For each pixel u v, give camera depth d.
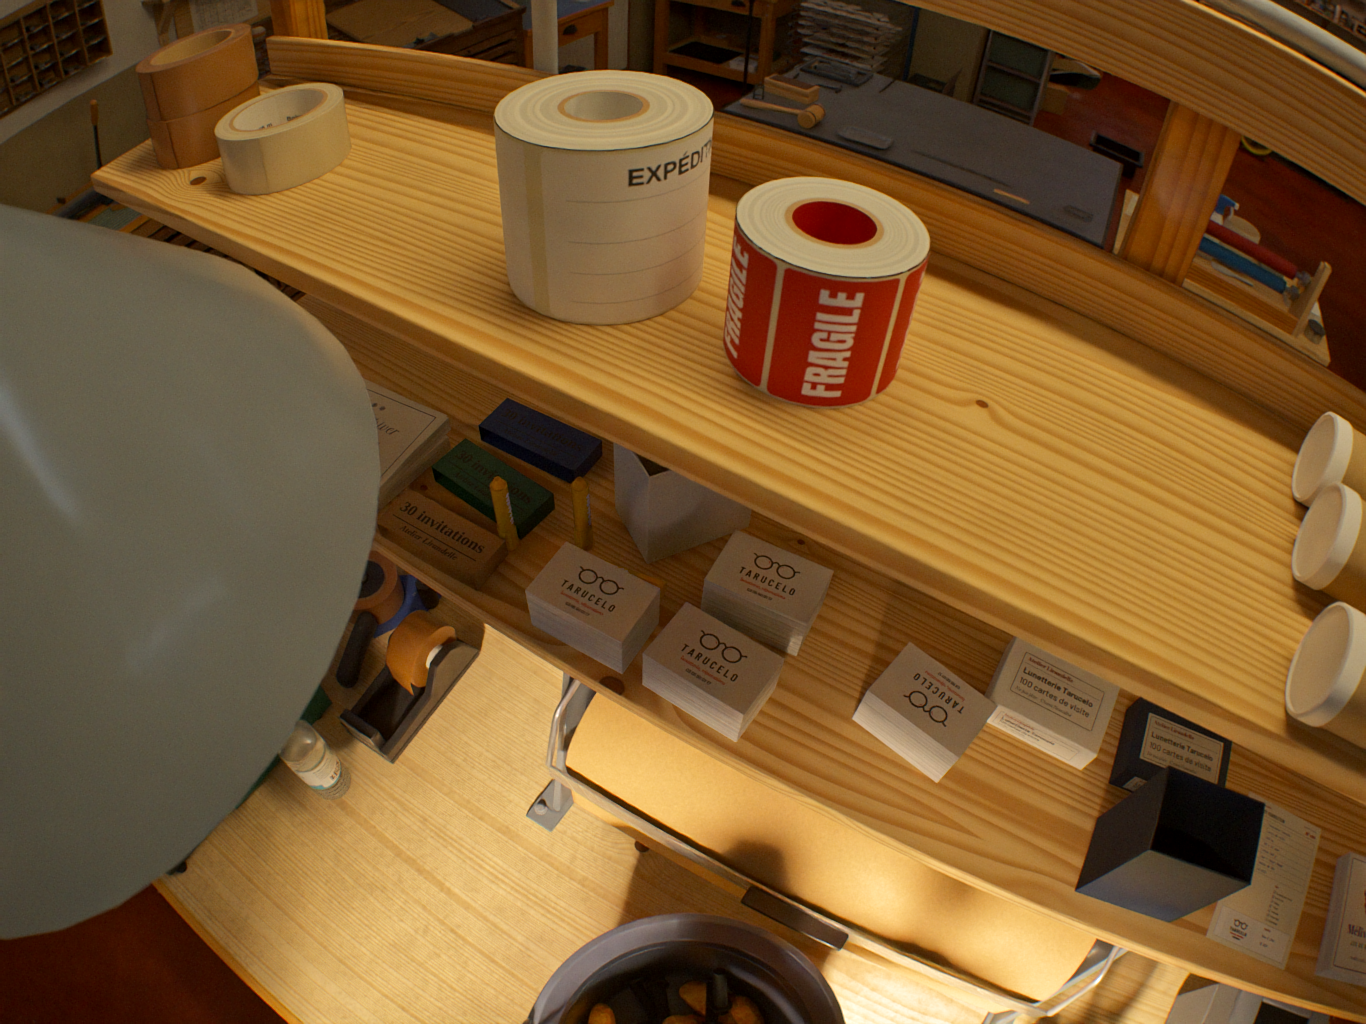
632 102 0.398
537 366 0.402
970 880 0.514
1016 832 0.531
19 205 1.958
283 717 0.205
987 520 0.347
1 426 0.157
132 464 0.186
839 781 0.563
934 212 0.475
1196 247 0.395
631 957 0.757
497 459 0.734
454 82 0.609
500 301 0.438
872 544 0.342
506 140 0.364
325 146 0.533
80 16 1.791
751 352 0.385
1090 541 0.341
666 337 0.421
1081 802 0.544
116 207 2.002
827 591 0.677
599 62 3.711
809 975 0.687
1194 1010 0.712
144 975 1.398
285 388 0.245
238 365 0.234
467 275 0.454
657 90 0.401
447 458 0.732
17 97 1.714
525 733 1.091
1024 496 0.358
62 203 2.081
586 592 0.608
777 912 0.742
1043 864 0.511
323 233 0.488
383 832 0.972
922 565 0.333
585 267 0.398
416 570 0.676
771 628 0.624
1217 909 0.465
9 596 0.152
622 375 0.400
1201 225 0.384
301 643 0.215
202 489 0.201
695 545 0.701
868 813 0.546
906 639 0.647
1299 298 1.962
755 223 0.357
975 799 0.551
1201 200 0.374
